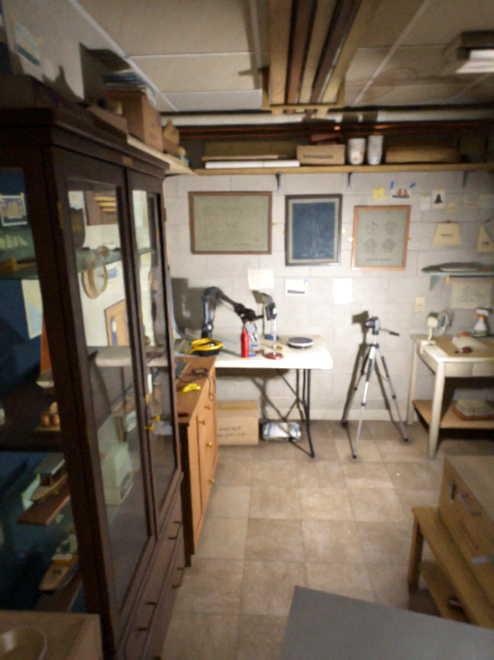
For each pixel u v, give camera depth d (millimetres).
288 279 3308
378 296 3302
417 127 2971
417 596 1929
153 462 1429
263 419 3492
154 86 2406
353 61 2056
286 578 2033
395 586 1982
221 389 3589
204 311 3130
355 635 866
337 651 835
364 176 3076
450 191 3069
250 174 3091
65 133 819
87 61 1870
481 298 3254
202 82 2352
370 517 2433
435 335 3033
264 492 2663
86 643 831
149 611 1416
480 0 1480
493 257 3174
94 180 971
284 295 3343
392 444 3197
